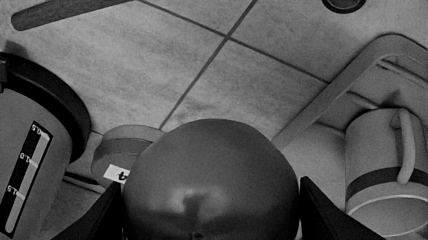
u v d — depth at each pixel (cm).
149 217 15.3
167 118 49.5
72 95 47.0
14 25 38.6
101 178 52.7
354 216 42.1
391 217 43.0
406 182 36.7
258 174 15.3
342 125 46.0
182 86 45.4
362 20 36.8
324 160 51.0
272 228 15.1
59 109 46.6
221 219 14.8
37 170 42.8
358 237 13.0
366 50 37.7
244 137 16.1
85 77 45.8
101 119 50.9
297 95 44.6
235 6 37.3
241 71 42.9
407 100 42.2
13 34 42.1
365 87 41.5
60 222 59.5
